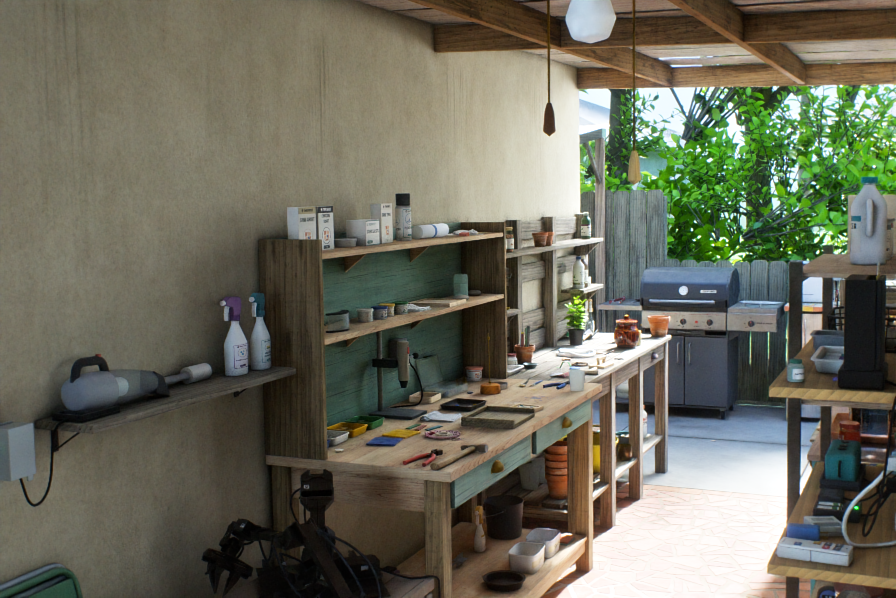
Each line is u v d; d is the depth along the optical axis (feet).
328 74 14.423
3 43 9.477
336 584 9.856
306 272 12.804
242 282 12.766
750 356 30.862
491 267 18.141
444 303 16.221
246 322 12.856
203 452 12.164
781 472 23.627
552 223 21.972
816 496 8.497
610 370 19.392
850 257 10.701
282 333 13.008
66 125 10.173
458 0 13.097
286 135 13.544
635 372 21.351
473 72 18.787
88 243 10.466
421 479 12.458
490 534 17.630
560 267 23.001
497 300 18.151
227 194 12.464
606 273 32.287
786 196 36.058
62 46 10.105
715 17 13.636
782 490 22.244
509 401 16.304
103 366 10.165
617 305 29.651
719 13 13.863
